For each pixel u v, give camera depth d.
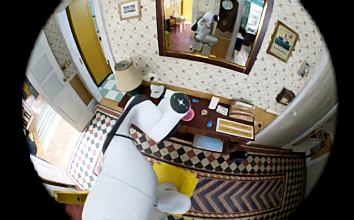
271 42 0.446
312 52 0.293
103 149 0.170
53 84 0.803
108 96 2.115
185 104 0.345
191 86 0.996
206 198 1.100
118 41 0.769
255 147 1.523
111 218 0.061
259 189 1.063
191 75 0.899
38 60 0.418
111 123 1.744
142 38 0.719
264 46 0.502
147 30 0.657
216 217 0.890
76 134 1.514
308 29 0.209
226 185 1.197
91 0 1.151
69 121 1.243
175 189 0.595
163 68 0.916
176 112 0.329
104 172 0.126
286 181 1.003
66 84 1.039
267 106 0.875
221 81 0.855
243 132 0.840
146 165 0.174
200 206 1.027
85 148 1.392
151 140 1.616
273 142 1.375
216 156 1.481
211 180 1.262
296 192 0.752
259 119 1.058
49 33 0.452
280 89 0.678
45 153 1.007
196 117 0.928
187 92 1.072
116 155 0.157
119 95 2.133
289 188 0.885
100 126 1.688
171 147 1.565
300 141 1.111
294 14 0.213
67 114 1.188
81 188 0.925
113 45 0.810
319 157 0.708
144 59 0.883
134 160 0.164
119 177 0.122
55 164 0.983
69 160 1.164
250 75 0.715
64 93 1.044
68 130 1.531
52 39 0.559
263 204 0.868
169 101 0.329
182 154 1.506
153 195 0.137
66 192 0.385
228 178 1.260
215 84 0.898
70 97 1.185
